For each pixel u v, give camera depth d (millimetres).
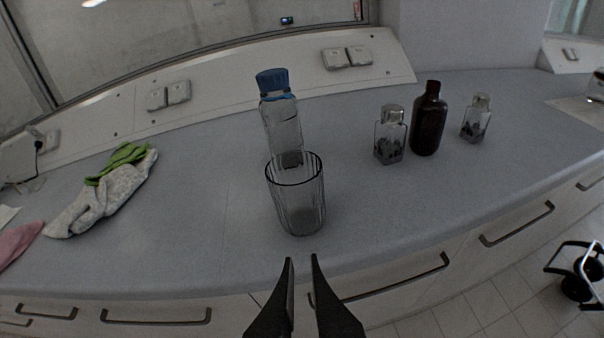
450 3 638
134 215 360
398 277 411
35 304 351
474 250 437
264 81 316
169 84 700
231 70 704
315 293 111
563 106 451
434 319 780
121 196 383
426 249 353
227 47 799
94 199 332
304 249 267
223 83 695
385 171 359
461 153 362
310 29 804
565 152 299
